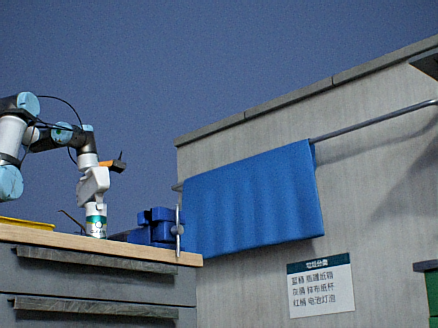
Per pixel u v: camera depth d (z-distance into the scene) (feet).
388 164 9.916
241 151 12.030
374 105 10.282
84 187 6.767
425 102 9.281
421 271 7.439
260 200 10.919
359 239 10.010
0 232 4.752
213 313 11.744
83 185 6.791
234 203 11.348
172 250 5.904
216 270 11.892
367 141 10.244
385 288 9.564
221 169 11.714
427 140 9.556
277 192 10.738
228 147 12.275
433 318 7.234
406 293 9.329
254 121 11.952
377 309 9.587
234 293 11.499
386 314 9.476
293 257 10.785
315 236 10.163
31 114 5.917
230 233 11.273
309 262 10.539
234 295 11.490
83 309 5.002
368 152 10.194
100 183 6.431
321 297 10.261
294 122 11.311
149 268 5.559
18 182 5.599
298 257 10.717
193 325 5.914
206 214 11.709
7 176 5.485
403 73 10.038
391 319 9.409
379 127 10.145
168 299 5.777
